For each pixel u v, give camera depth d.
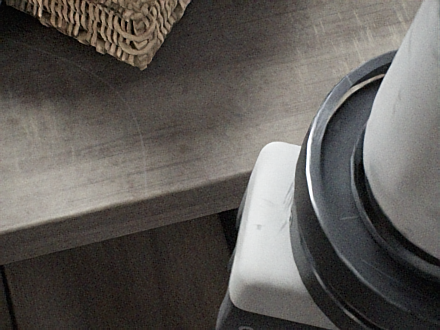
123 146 0.510
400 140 0.240
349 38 0.530
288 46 0.529
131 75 0.523
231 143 0.511
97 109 0.516
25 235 0.502
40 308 1.064
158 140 0.511
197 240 1.090
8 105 0.517
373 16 0.535
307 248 0.285
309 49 0.528
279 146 0.309
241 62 0.526
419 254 0.263
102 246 1.087
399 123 0.238
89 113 0.516
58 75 0.523
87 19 0.506
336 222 0.269
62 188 0.502
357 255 0.266
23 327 1.058
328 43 0.529
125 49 0.502
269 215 0.299
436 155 0.232
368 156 0.259
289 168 0.306
